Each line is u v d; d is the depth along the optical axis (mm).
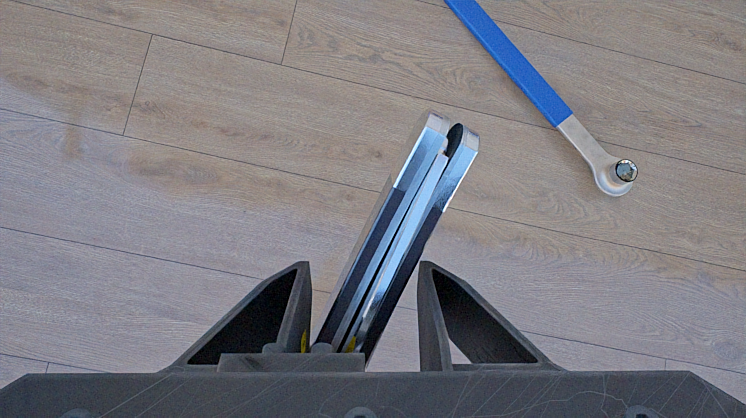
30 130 408
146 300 400
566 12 485
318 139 437
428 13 467
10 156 403
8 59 414
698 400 72
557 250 449
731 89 495
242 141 428
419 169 135
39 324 388
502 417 69
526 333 435
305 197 428
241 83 435
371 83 450
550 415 70
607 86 479
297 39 447
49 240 398
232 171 424
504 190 451
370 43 455
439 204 137
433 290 125
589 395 72
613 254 455
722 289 464
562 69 476
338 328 138
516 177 454
